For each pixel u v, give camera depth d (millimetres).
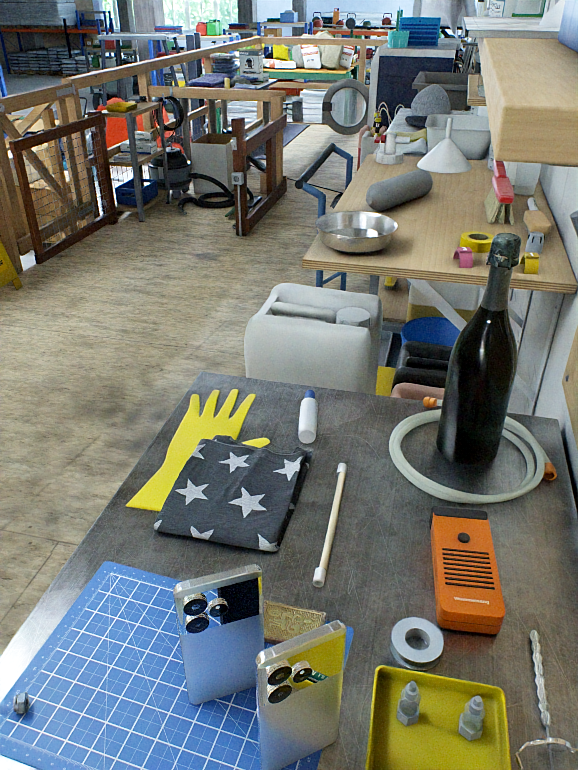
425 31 5639
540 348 1267
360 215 1195
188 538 766
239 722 571
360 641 646
